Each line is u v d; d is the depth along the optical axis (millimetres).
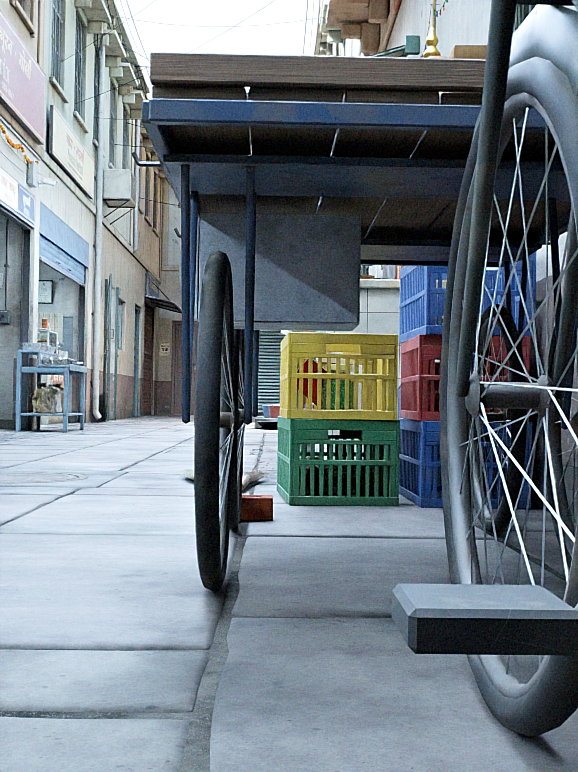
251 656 1335
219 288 1604
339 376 3279
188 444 7691
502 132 1126
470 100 1505
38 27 10633
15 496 3431
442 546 2398
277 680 1222
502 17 927
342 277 2132
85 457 5778
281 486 3595
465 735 1029
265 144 1737
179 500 3388
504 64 943
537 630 530
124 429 11232
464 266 1324
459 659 1333
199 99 1482
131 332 18102
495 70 944
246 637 1442
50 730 1029
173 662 1293
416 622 529
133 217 17898
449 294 1363
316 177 1779
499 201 2191
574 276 1017
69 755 958
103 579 1881
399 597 577
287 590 1802
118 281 16486
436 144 1719
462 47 1919
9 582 1832
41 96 10423
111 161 15737
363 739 1013
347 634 1469
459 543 1306
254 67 1483
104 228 15035
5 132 9253
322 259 2132
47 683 1191
